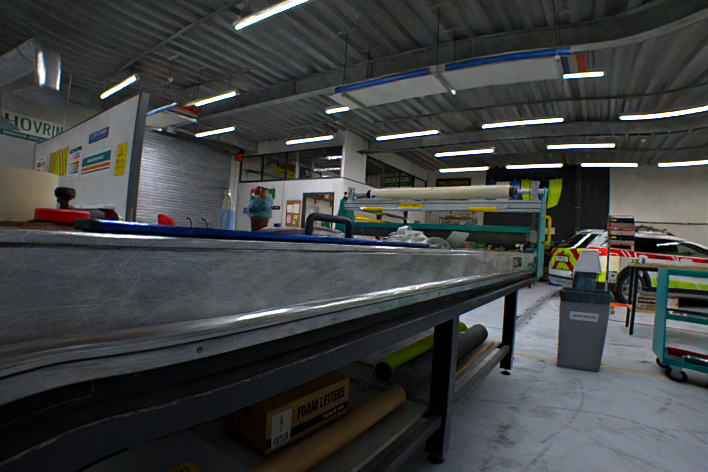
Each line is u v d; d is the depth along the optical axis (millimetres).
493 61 3841
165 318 395
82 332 319
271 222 10753
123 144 4337
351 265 695
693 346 3572
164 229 463
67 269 308
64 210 531
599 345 2667
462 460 1503
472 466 1452
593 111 6911
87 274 324
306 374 528
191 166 10241
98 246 335
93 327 329
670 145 8239
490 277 1451
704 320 2410
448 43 4979
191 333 379
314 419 1263
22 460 258
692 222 9363
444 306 1051
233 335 435
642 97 5786
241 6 4359
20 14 4790
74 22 4716
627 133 6435
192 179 10298
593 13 3855
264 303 515
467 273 1326
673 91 5416
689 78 5272
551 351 3313
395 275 850
